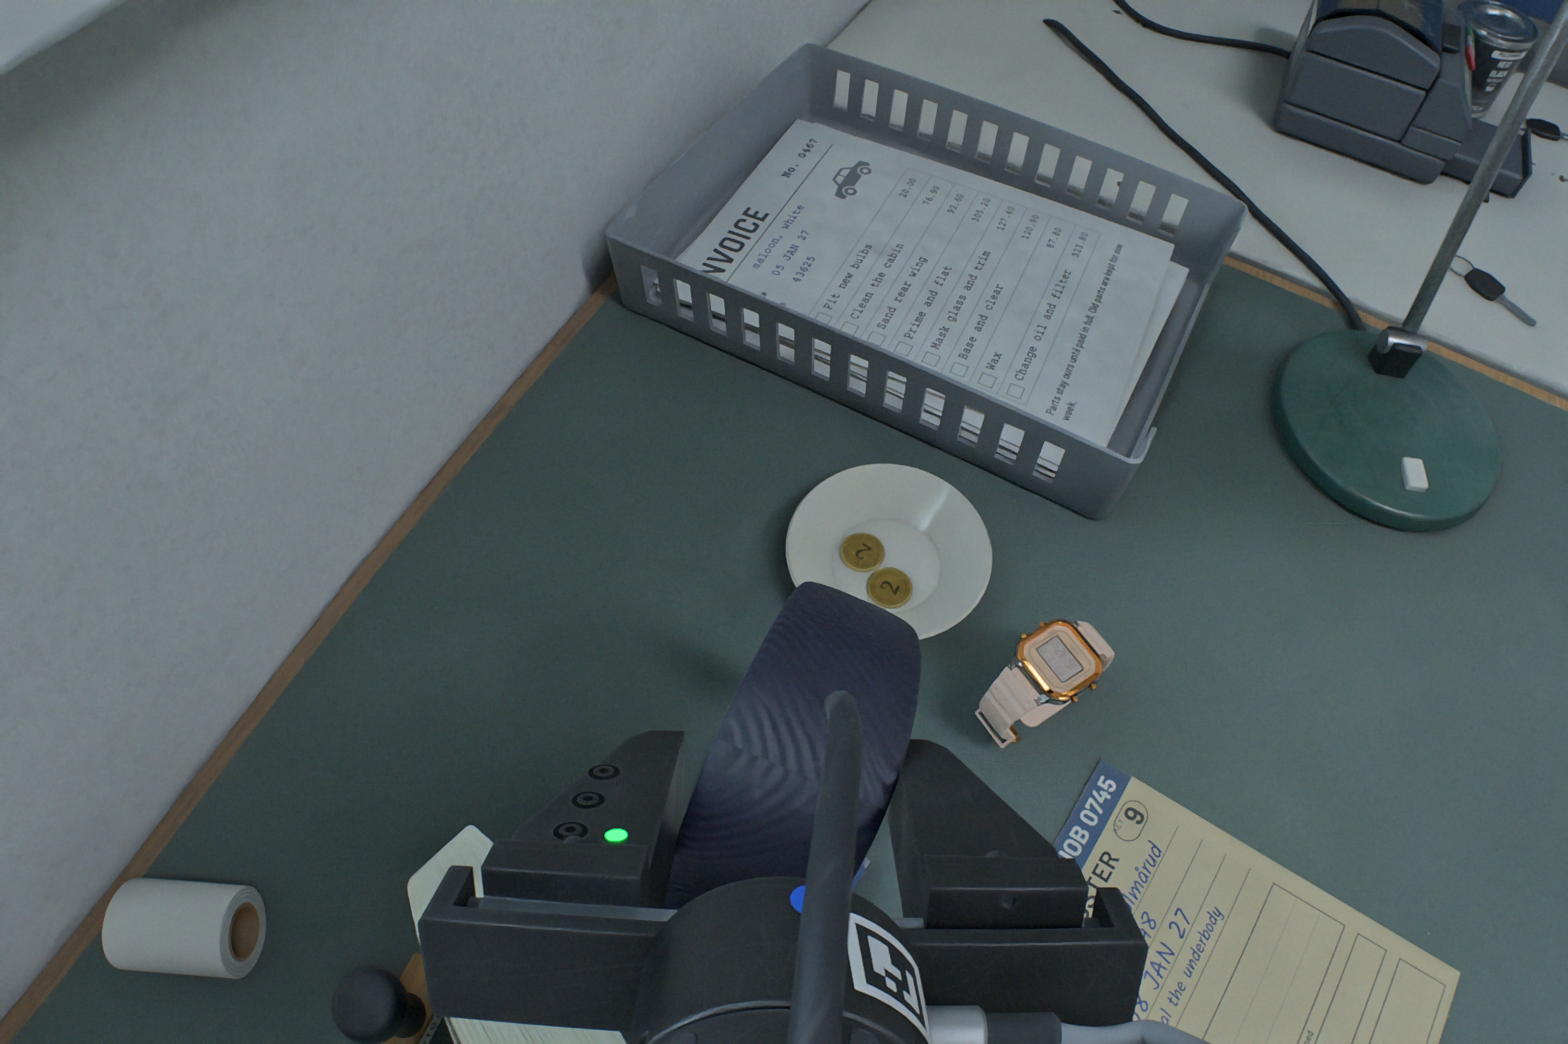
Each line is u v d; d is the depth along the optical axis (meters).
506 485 0.558
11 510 0.322
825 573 0.525
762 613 0.521
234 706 0.482
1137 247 0.659
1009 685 0.440
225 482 0.419
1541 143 0.791
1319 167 0.748
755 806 0.253
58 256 0.302
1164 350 0.625
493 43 0.457
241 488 0.430
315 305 0.427
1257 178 0.734
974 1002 0.191
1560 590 0.543
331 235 0.418
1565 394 0.634
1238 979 0.425
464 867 0.204
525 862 0.198
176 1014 0.399
